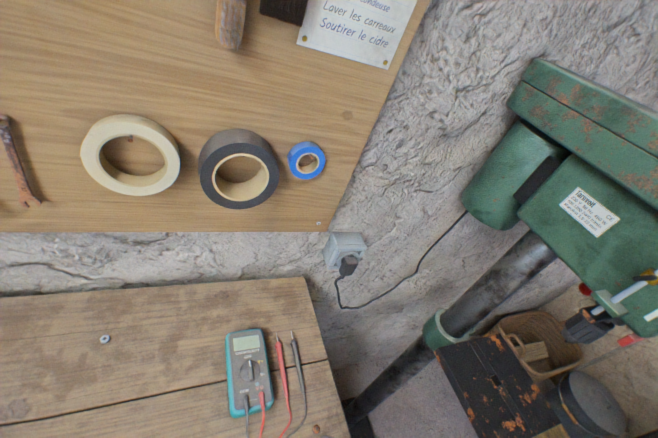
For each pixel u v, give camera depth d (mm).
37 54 333
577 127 490
